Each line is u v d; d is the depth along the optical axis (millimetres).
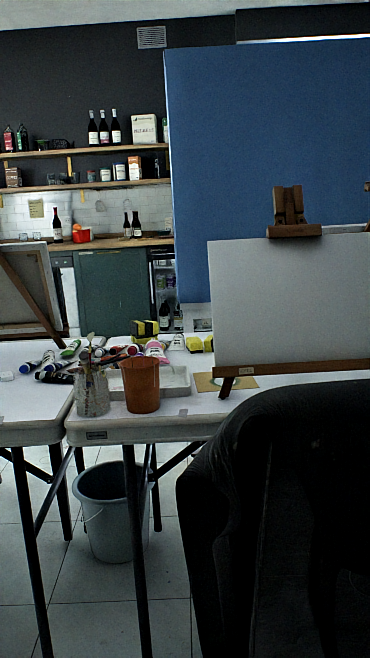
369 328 1186
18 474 1228
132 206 4634
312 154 2149
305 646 705
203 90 2096
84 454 2589
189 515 683
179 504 672
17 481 1233
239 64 2071
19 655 1420
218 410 1140
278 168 2161
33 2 3772
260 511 618
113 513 1696
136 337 1700
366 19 4172
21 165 4561
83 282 4202
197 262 2251
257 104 2103
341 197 2188
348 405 571
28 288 1618
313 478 587
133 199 4620
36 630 1505
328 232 1565
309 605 672
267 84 2086
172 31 4308
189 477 665
